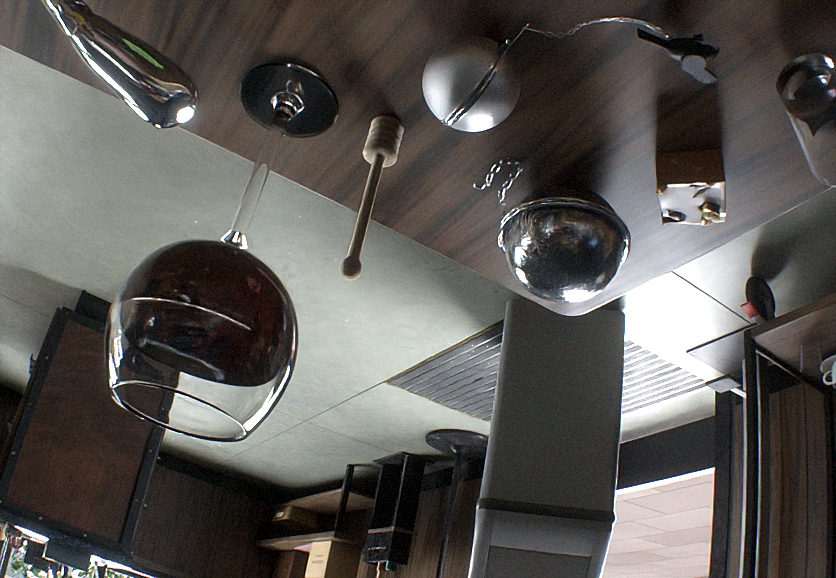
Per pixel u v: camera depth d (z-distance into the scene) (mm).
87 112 1615
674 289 1854
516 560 1715
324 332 2468
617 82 361
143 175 1822
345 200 501
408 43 366
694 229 455
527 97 385
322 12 355
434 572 3338
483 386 2634
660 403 2512
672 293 1872
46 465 2230
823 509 1719
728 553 1961
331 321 2384
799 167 381
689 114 368
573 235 405
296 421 3407
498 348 2341
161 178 1821
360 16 354
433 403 2870
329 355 2633
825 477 1760
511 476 1757
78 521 2222
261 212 1888
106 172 1835
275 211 1872
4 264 2494
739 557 1913
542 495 1725
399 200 490
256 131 450
